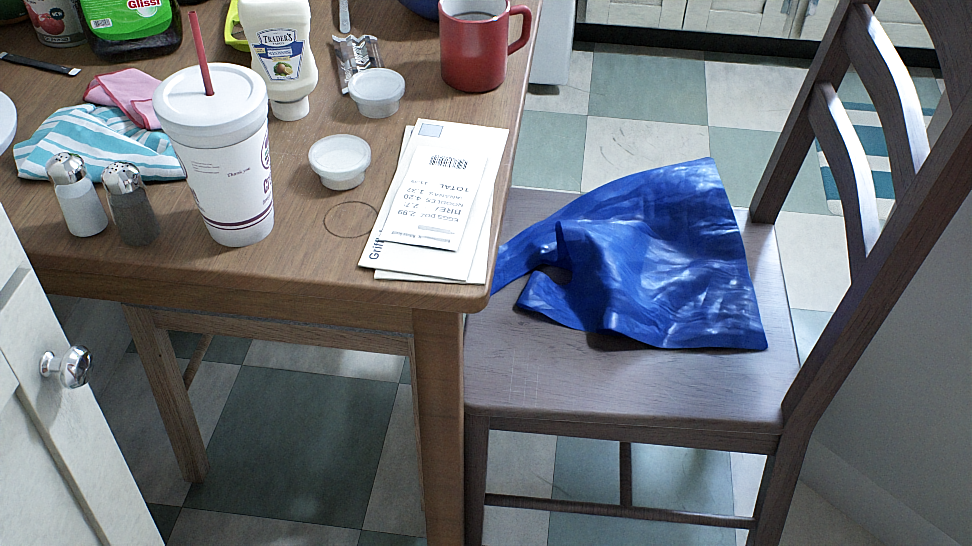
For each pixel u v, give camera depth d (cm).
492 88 107.3
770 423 110.4
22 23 116.8
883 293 92.8
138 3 106.8
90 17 106.1
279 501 152.9
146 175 93.7
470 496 127.0
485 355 117.2
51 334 70.3
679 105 236.1
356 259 87.3
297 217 91.5
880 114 101.9
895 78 98.9
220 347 176.4
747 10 235.5
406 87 108.1
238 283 86.8
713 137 226.5
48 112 103.4
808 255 196.9
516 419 115.7
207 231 89.8
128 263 86.9
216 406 166.6
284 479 155.9
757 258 130.6
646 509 129.4
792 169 128.5
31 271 66.8
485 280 85.6
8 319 64.7
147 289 95.6
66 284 96.8
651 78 244.8
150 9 107.7
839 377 102.6
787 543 148.9
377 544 147.6
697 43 253.4
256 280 86.1
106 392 168.5
